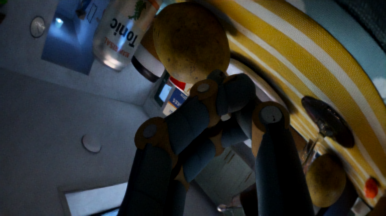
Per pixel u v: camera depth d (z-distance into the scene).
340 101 0.081
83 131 1.775
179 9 0.136
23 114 1.056
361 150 0.087
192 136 0.065
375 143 0.059
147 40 0.240
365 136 0.070
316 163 0.179
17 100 1.051
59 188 0.988
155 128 0.059
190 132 0.063
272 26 0.092
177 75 0.154
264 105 0.065
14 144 0.780
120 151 2.078
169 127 0.060
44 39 1.453
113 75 2.789
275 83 0.188
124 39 0.178
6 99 0.885
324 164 0.166
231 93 0.067
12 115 0.896
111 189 1.549
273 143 0.051
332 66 0.066
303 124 0.222
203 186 2.562
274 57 0.130
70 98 1.989
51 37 2.693
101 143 1.897
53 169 1.064
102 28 0.167
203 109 0.066
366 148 0.076
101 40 0.168
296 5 0.060
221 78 0.090
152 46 0.239
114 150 1.998
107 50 0.173
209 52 0.136
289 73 0.129
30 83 1.394
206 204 2.486
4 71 0.987
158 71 0.260
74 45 3.455
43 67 1.607
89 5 3.979
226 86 0.068
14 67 1.161
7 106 0.868
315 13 0.052
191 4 0.140
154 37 0.160
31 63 1.404
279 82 0.172
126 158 2.064
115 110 2.798
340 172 0.150
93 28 3.423
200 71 0.142
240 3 0.099
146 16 0.183
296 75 0.119
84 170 1.383
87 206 1.335
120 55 0.185
